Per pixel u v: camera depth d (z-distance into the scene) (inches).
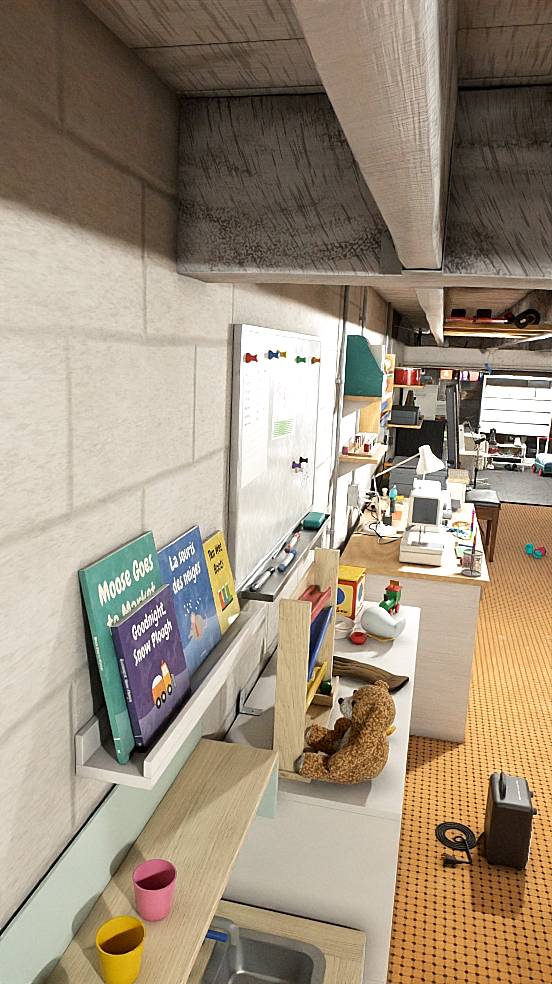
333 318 98.38
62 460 30.11
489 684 138.18
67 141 28.31
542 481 372.74
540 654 153.42
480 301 165.56
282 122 37.81
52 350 28.58
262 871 54.59
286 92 37.38
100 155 30.99
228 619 50.89
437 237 27.20
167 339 40.31
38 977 31.17
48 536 29.54
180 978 32.23
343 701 53.98
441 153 19.18
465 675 114.31
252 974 51.42
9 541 26.82
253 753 50.48
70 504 31.11
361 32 9.79
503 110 35.17
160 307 38.92
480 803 100.97
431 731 117.54
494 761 111.70
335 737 56.63
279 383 66.49
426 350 274.90
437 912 80.78
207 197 39.58
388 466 203.22
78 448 31.37
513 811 86.10
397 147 14.98
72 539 31.56
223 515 54.35
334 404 106.56
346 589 86.86
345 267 38.49
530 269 36.27
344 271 38.53
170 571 42.24
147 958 33.21
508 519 283.03
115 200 32.71
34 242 26.70
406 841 92.39
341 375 105.23
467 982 71.87
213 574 49.51
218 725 58.29
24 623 28.34
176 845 40.83
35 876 30.98
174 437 42.74
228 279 43.45
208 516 50.69
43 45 26.15
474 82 34.95
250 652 67.17
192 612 44.55
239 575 58.36
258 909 54.21
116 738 33.55
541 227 35.79
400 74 11.13
